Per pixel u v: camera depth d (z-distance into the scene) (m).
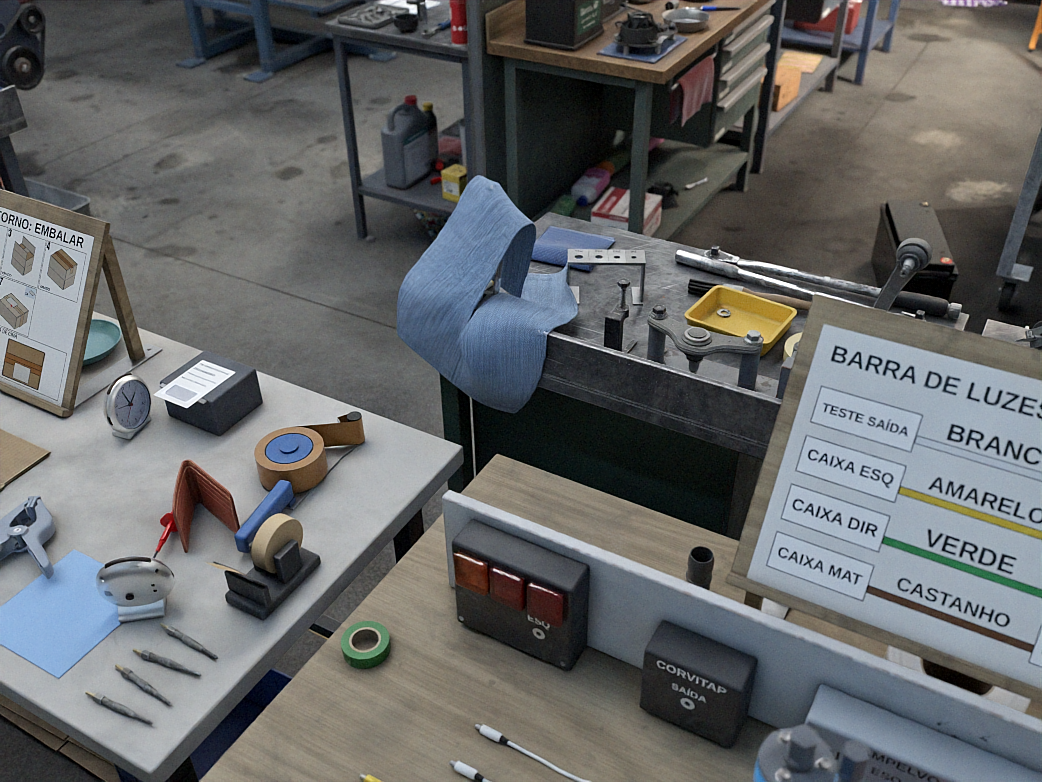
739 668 1.129
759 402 1.464
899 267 1.324
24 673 1.302
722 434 1.530
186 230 3.972
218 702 1.265
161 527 1.516
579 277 1.900
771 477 1.135
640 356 1.687
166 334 3.371
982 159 4.417
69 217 1.723
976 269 3.650
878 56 5.524
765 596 1.129
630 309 1.806
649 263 1.939
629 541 1.452
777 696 1.163
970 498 1.047
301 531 1.420
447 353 1.731
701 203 3.728
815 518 1.115
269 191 4.248
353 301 3.526
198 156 4.550
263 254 3.807
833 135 4.652
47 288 1.749
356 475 1.605
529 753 1.172
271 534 1.362
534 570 1.198
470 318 1.668
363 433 1.657
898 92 5.082
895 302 1.793
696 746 1.181
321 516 1.530
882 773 1.061
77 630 1.357
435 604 1.361
